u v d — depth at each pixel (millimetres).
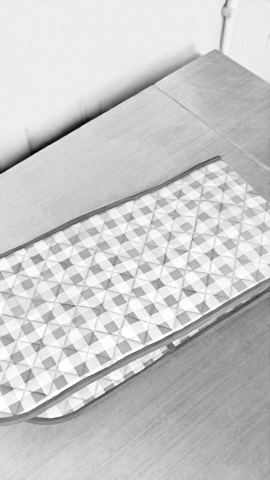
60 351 504
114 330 512
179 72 765
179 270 558
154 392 512
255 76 751
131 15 746
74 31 700
